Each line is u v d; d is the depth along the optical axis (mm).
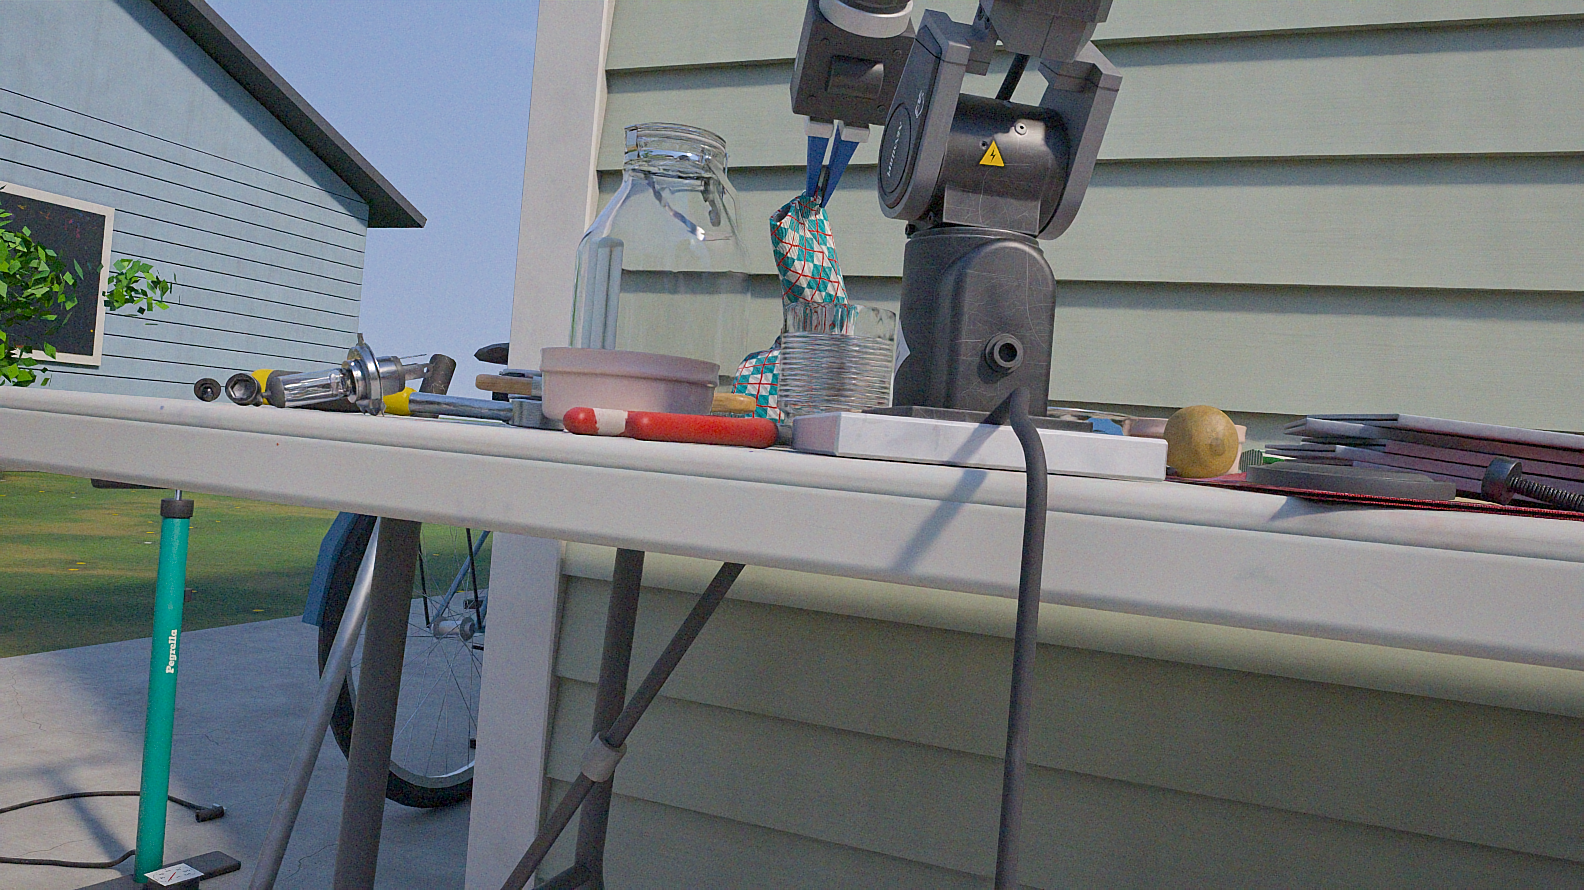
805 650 1114
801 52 741
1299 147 952
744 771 1132
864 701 1084
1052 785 1019
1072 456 438
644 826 1177
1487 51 908
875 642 1089
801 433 524
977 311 447
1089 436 439
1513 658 327
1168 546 363
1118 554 369
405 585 674
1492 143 896
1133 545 367
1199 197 990
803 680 1110
